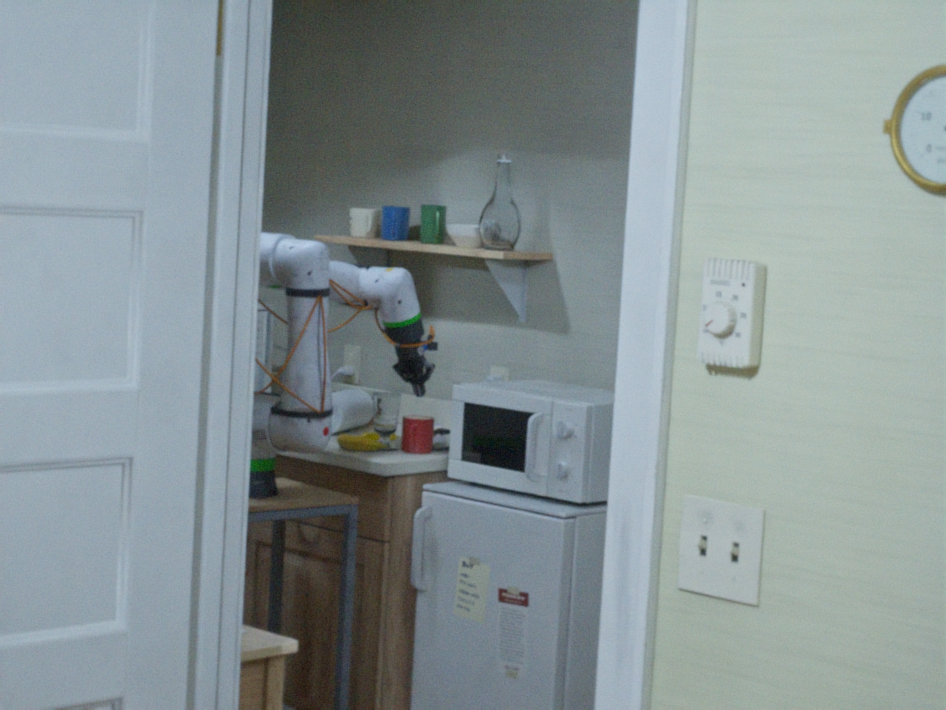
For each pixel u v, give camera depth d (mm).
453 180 5805
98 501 2908
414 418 5396
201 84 2947
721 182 2366
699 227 2389
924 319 2189
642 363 2431
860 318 2243
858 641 2256
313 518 5377
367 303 5298
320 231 6190
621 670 2466
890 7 2207
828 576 2281
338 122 6123
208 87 2956
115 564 2941
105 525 2921
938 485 2183
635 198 2431
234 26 3020
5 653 2809
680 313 2412
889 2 2208
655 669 2452
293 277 4868
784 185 2307
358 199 6073
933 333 2182
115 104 2858
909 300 2201
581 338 5498
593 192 5456
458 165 5791
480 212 5738
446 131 5819
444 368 5850
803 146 2288
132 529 2943
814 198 2280
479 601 5077
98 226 2859
